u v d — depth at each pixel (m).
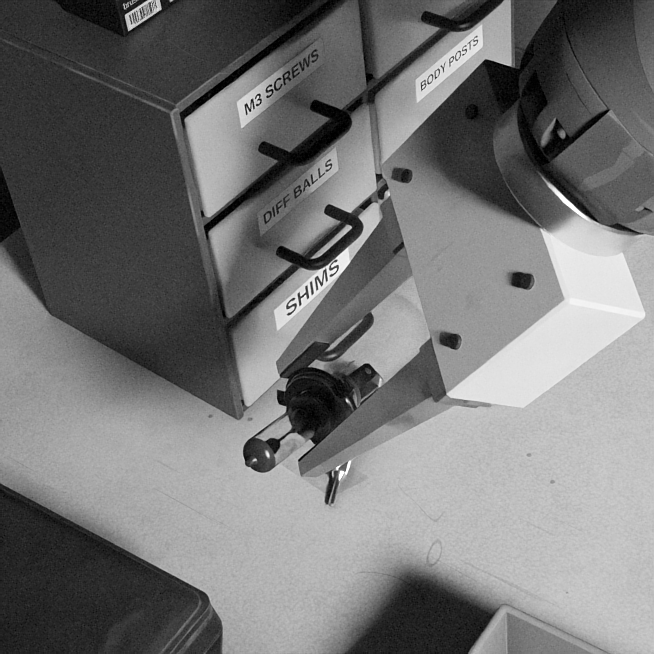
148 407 0.898
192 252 0.789
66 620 0.692
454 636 0.758
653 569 0.774
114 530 0.832
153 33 0.769
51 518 0.740
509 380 0.560
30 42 0.776
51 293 0.944
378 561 0.797
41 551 0.723
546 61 0.497
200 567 0.807
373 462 0.847
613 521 0.799
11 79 0.801
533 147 0.525
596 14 0.475
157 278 0.835
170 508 0.839
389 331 0.923
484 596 0.773
